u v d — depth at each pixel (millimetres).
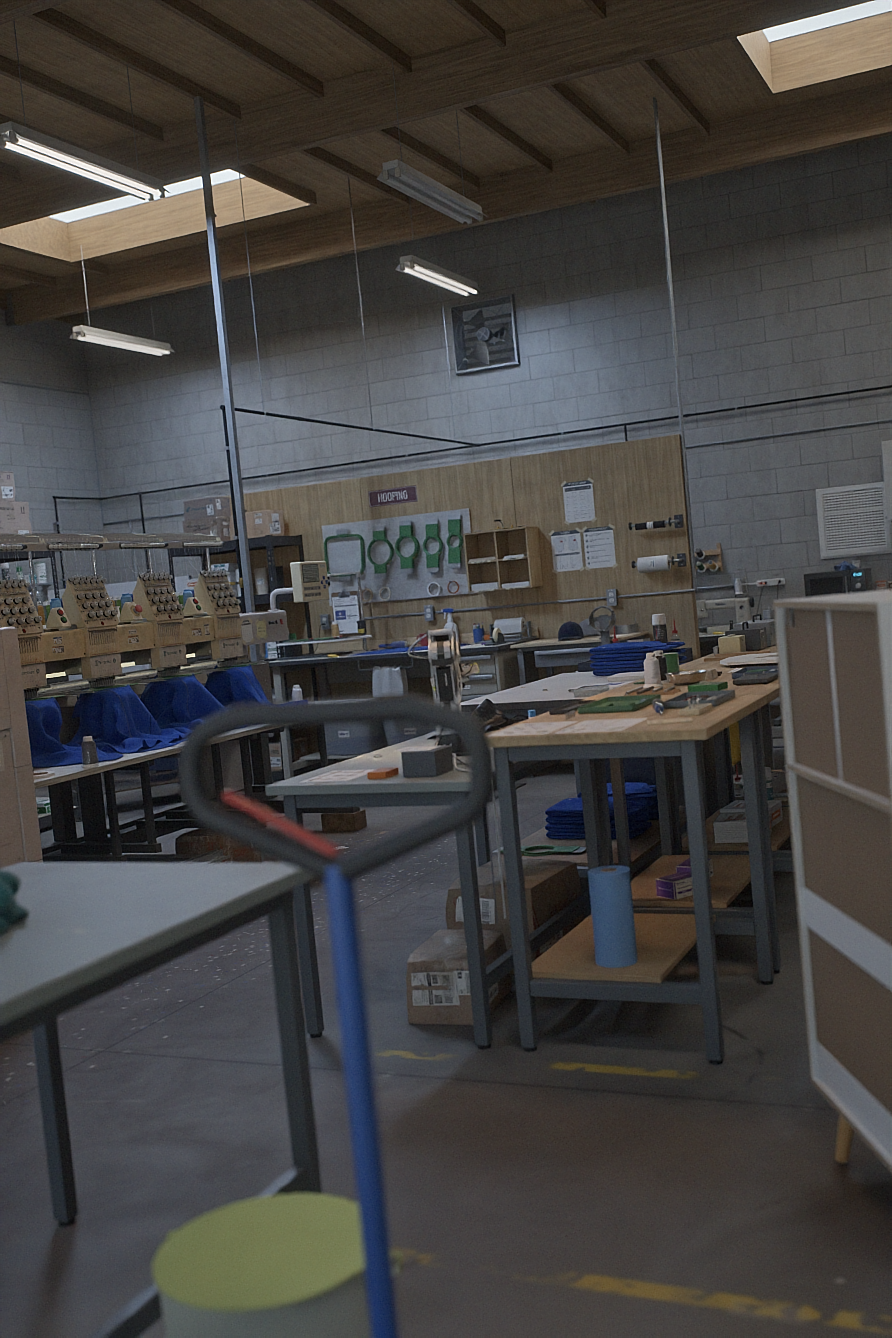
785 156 9459
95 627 5928
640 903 4419
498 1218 2765
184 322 12937
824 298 10432
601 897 3697
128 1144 3335
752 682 4445
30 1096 3741
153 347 11903
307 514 10091
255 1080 3702
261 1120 3410
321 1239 1989
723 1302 2373
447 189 8223
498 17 7487
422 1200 2879
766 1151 2960
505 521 9422
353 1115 1597
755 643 6080
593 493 9132
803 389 10564
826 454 10536
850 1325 2266
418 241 11829
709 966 3480
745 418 10775
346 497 9938
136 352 13207
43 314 12289
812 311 10480
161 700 6351
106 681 6020
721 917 4272
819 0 6941
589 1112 3266
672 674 4760
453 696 4111
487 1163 3032
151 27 7201
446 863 6379
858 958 2583
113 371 13345
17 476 12494
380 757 4398
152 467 13255
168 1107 3560
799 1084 3318
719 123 9587
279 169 9754
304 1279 1878
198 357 12907
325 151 9421
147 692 6378
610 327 11171
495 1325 2367
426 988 4032
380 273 12012
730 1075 3418
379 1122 3326
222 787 6446
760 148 9484
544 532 9308
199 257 11526
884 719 2298
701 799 3465
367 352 12141
